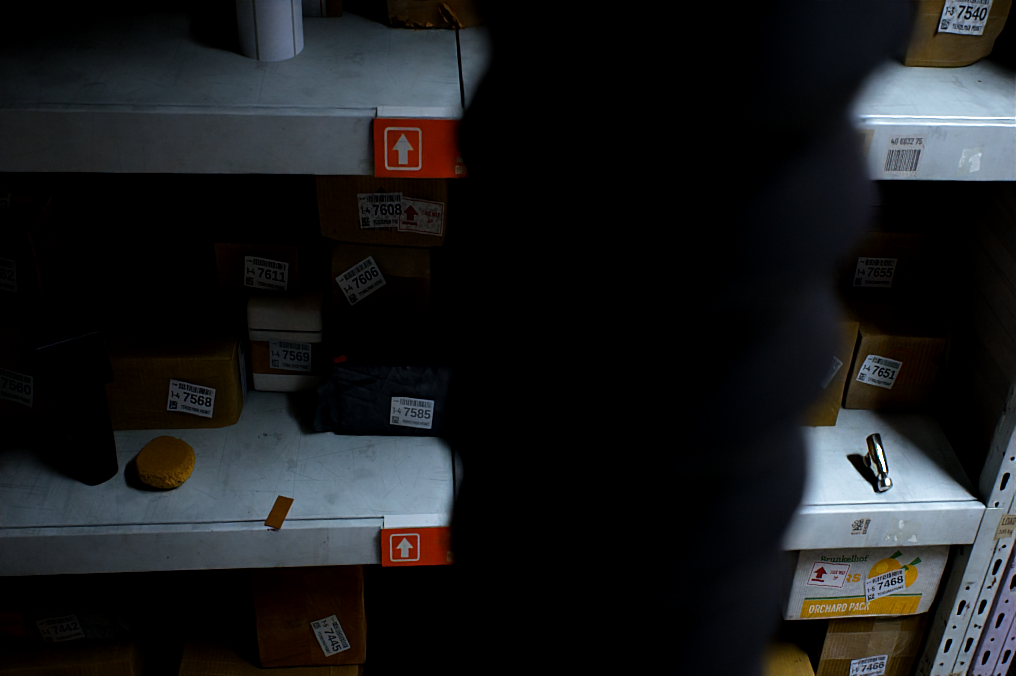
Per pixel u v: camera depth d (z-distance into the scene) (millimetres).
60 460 1328
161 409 1365
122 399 1351
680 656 86
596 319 73
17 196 1253
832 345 81
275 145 1033
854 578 1449
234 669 1461
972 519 1385
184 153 1027
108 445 1288
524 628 88
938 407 1583
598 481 80
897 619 1519
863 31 63
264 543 1280
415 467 1361
